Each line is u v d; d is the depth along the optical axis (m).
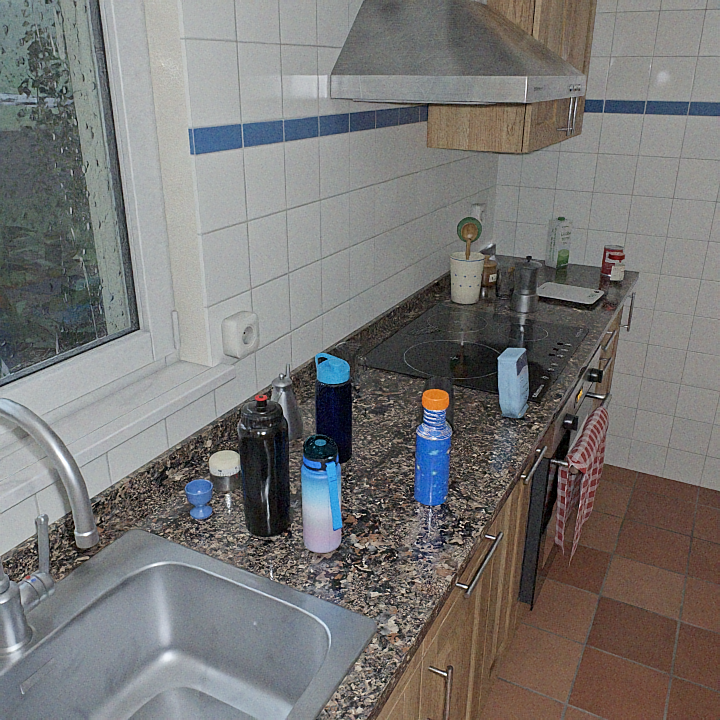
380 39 1.656
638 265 2.813
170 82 1.276
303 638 1.051
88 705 1.067
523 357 1.606
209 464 1.331
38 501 1.132
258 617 1.089
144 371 1.415
